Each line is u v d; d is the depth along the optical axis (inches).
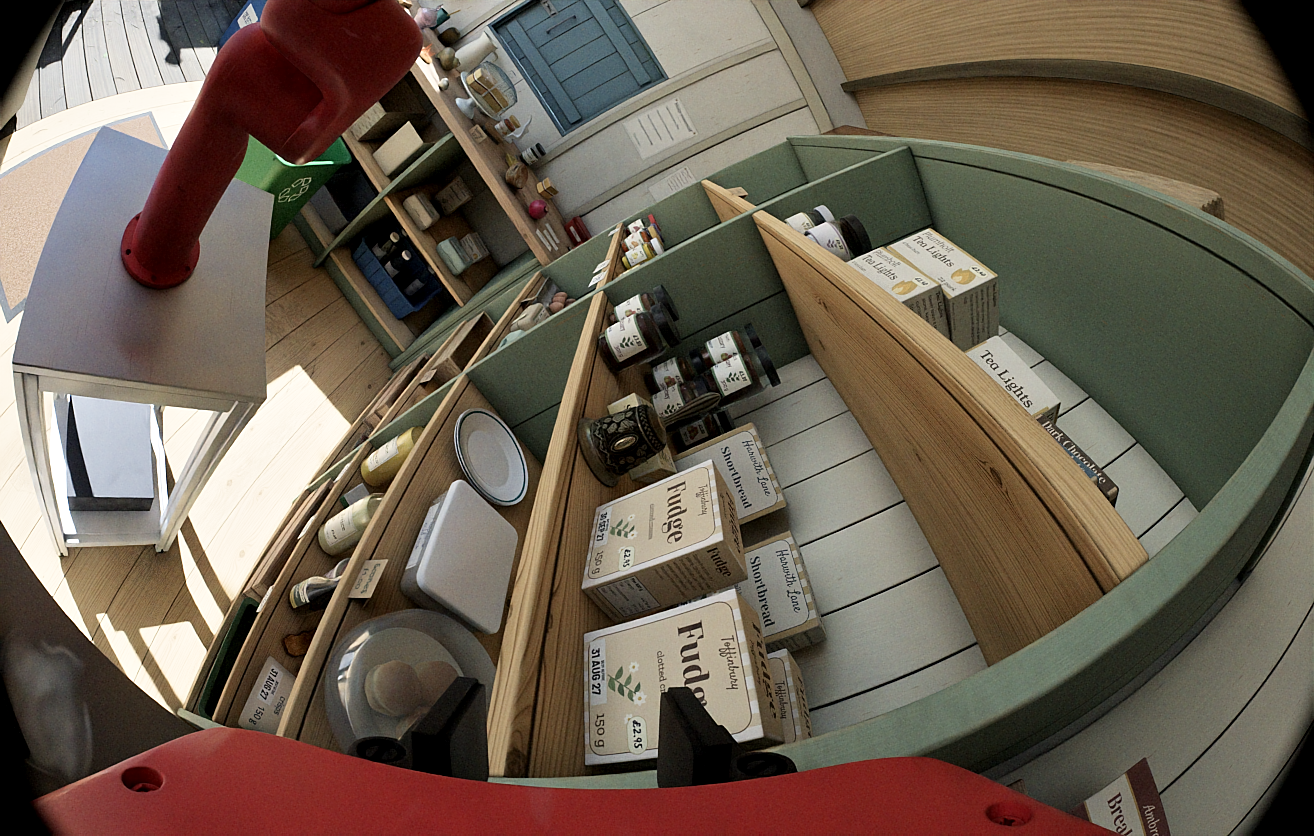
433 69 47.23
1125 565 4.16
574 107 67.23
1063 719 6.92
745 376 25.89
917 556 18.25
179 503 19.86
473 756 3.17
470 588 22.42
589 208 76.91
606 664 11.22
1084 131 20.74
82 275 6.78
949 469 11.95
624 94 66.60
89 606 14.37
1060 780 7.61
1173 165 12.41
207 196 10.30
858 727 5.16
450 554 22.23
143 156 9.39
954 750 4.74
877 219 28.38
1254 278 3.81
